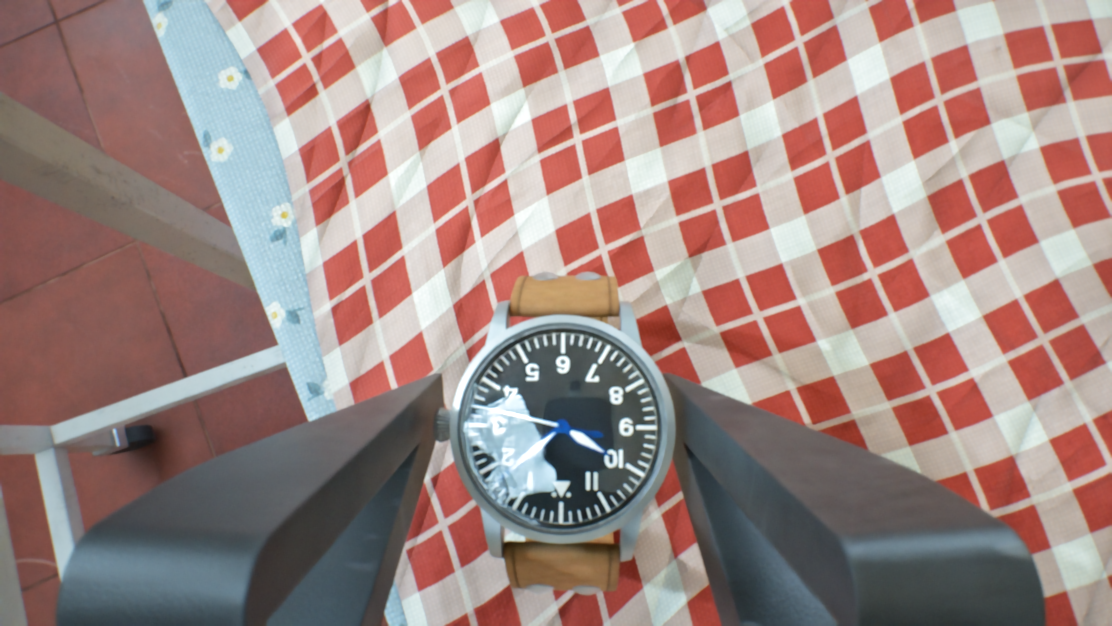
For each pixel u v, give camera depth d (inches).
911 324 7.49
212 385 34.20
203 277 43.70
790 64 8.09
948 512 3.01
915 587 2.70
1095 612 6.91
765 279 7.66
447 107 8.20
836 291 7.60
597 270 7.77
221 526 2.89
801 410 7.38
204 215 19.26
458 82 8.25
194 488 3.24
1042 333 7.41
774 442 3.94
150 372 42.78
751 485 3.76
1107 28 7.98
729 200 7.84
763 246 7.72
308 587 4.21
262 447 3.80
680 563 7.18
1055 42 7.98
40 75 46.79
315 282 7.88
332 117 8.23
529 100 8.17
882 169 7.81
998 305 7.48
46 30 47.38
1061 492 7.12
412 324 7.74
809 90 8.02
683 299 7.66
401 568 7.28
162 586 2.69
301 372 7.79
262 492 3.23
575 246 7.83
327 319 7.79
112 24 47.22
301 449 3.80
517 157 8.05
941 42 8.05
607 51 8.23
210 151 8.34
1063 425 7.23
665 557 7.19
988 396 7.32
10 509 41.71
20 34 47.43
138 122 45.83
